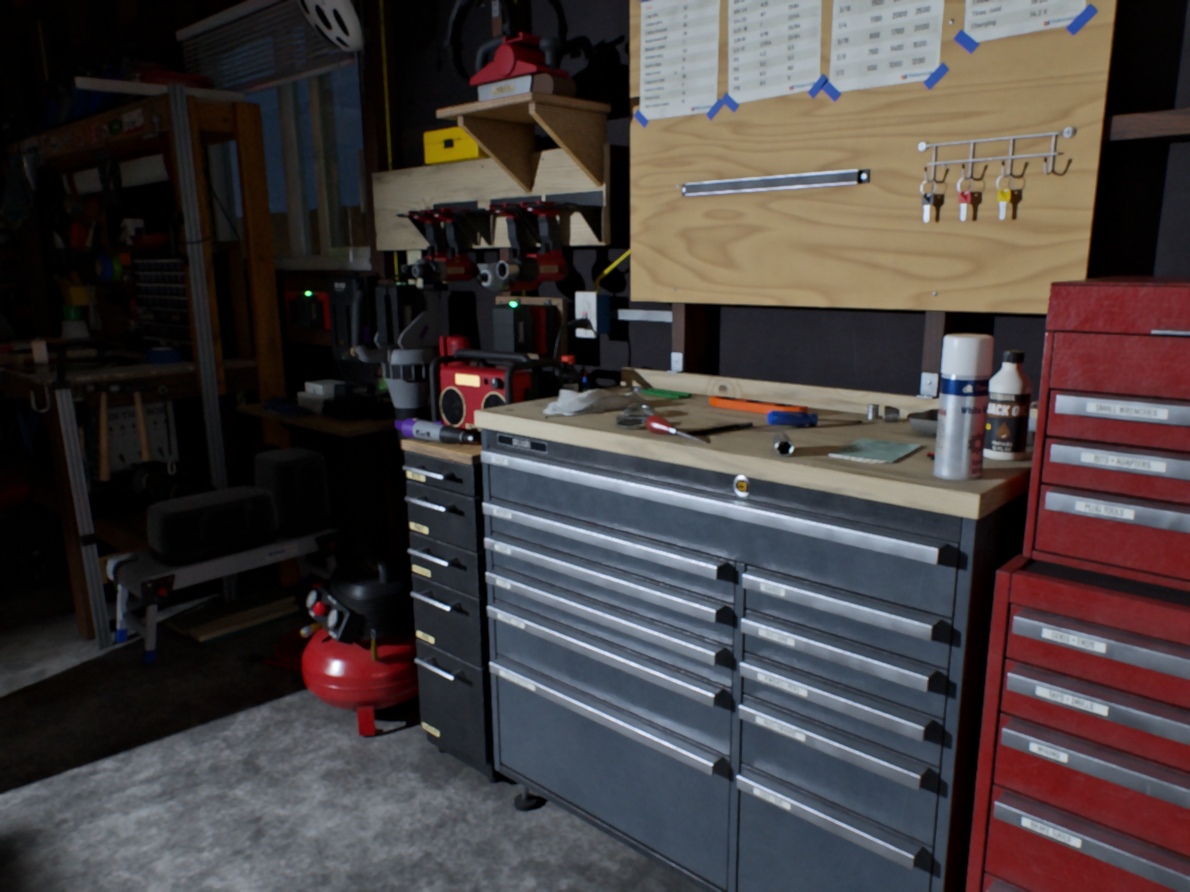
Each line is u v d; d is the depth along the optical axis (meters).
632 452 1.577
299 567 3.468
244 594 3.423
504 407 1.900
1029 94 1.475
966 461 1.236
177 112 2.938
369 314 2.846
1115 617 1.058
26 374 2.982
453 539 2.046
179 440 4.366
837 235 1.751
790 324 1.971
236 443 3.912
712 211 1.942
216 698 2.609
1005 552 1.295
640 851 1.761
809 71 1.733
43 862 1.903
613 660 1.674
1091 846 1.091
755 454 1.421
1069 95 1.435
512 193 2.355
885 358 1.832
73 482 2.851
